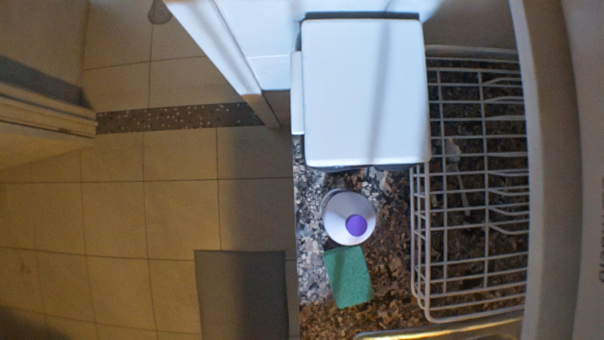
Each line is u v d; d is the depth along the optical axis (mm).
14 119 982
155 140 1543
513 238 634
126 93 1550
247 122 1544
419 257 558
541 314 195
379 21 445
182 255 1526
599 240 165
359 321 629
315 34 444
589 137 175
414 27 444
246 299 1512
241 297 1513
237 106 1546
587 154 177
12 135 982
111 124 1544
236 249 1527
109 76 1553
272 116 1242
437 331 624
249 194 1535
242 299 1512
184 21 438
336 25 444
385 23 444
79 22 1483
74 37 1454
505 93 643
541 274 197
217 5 423
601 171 165
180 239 1529
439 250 633
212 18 438
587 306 169
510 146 640
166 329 1514
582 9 167
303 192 637
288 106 1125
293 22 492
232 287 1514
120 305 1517
